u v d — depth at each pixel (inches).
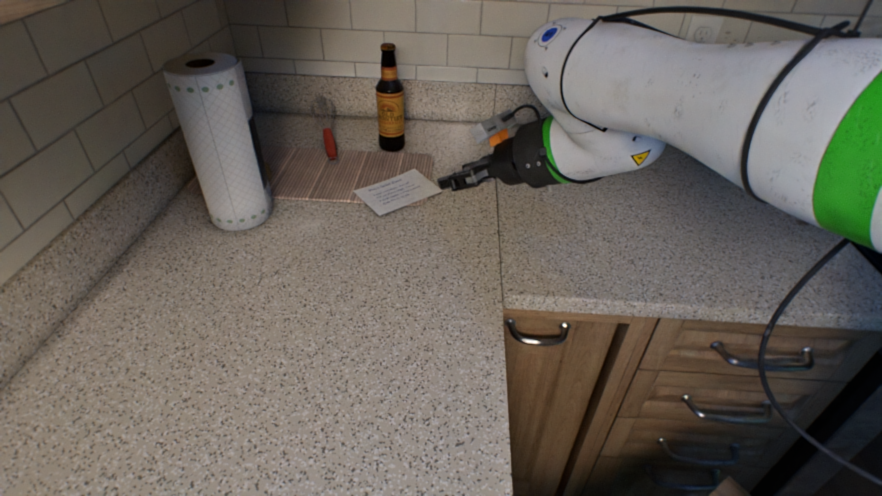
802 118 11.90
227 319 27.83
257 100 49.29
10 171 24.11
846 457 37.65
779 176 12.71
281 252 32.61
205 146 30.18
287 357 25.85
